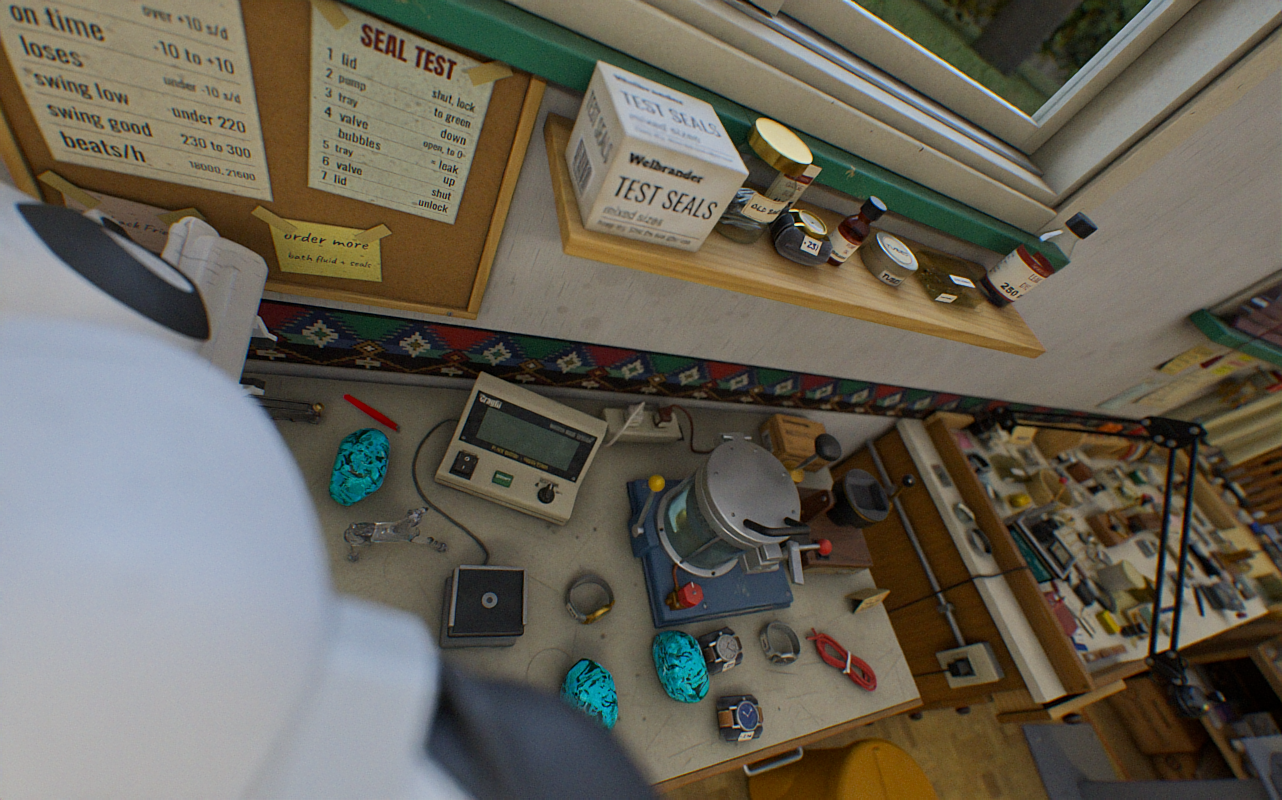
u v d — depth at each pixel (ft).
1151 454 6.420
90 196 1.522
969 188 2.244
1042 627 3.544
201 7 1.226
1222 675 7.411
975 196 2.293
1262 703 7.840
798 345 3.103
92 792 0.244
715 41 1.529
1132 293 3.411
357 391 2.488
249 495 0.381
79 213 0.995
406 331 2.326
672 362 2.979
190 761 0.276
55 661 0.240
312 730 0.333
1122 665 3.632
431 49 1.389
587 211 1.351
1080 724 7.576
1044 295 3.201
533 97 1.539
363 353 2.387
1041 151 2.554
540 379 2.852
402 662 0.400
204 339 1.095
